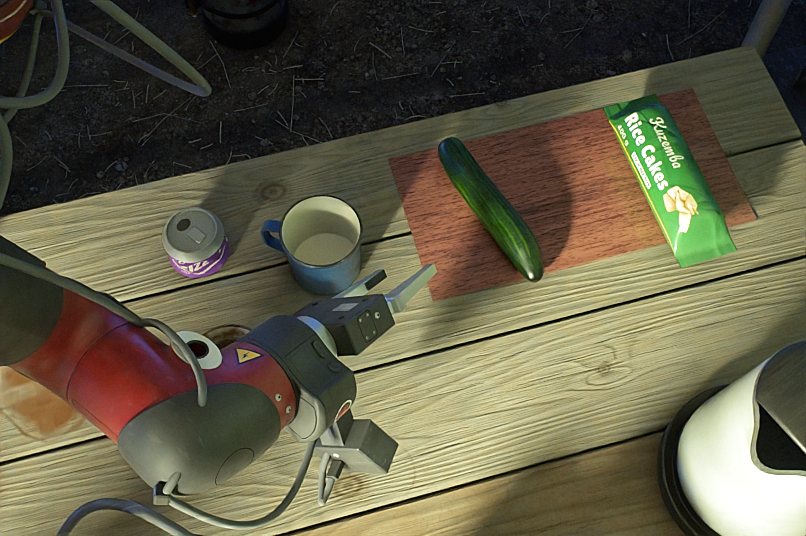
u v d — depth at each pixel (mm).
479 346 1068
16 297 683
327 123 2081
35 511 990
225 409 767
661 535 981
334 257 1111
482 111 1200
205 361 795
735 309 1087
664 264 1111
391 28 2191
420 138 1183
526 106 1204
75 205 1143
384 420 1032
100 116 2089
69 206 1142
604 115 1196
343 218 1081
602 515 989
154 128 2069
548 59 2156
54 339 765
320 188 1153
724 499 899
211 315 1083
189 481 756
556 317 1085
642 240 1122
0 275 662
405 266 1109
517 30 2190
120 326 807
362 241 1125
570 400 1041
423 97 2110
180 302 1090
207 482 767
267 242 1087
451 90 2119
